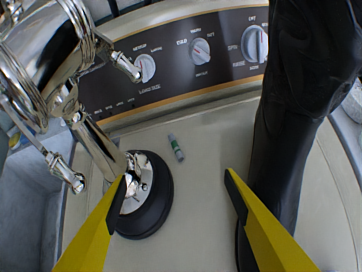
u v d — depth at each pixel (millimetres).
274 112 154
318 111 99
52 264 560
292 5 80
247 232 67
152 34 313
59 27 86
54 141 520
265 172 174
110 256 238
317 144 268
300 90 106
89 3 365
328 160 246
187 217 255
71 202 321
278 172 157
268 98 174
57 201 735
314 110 102
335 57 66
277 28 112
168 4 314
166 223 255
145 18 300
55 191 754
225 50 340
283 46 103
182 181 287
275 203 161
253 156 227
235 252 202
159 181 265
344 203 197
